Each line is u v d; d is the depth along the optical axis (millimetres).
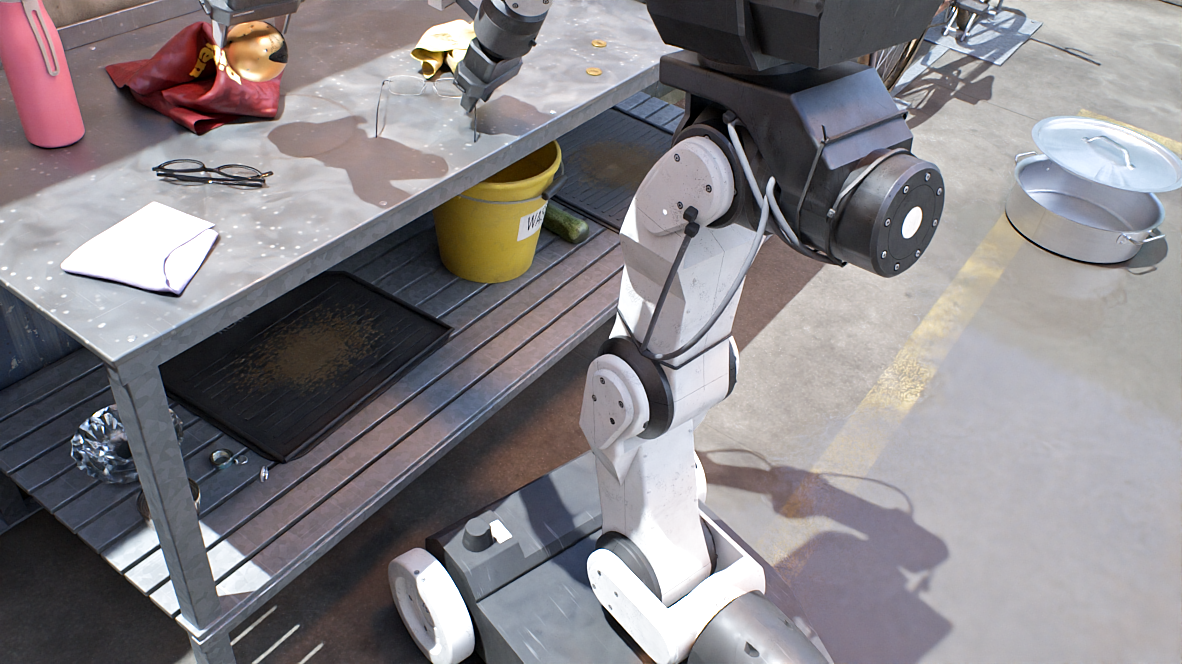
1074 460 2152
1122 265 2798
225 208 1200
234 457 1579
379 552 1774
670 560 1402
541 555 1579
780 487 2000
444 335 1840
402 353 1796
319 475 1564
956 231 2845
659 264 1090
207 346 1759
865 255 880
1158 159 2786
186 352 1741
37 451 1542
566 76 1582
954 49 3908
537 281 2019
